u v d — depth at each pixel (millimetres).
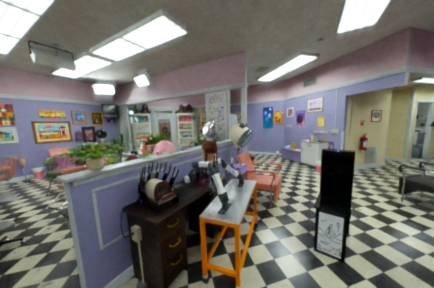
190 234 2213
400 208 2696
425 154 5849
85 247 1278
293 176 4450
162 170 1914
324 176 2312
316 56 4217
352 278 1527
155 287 1446
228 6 2443
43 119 5251
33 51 3207
